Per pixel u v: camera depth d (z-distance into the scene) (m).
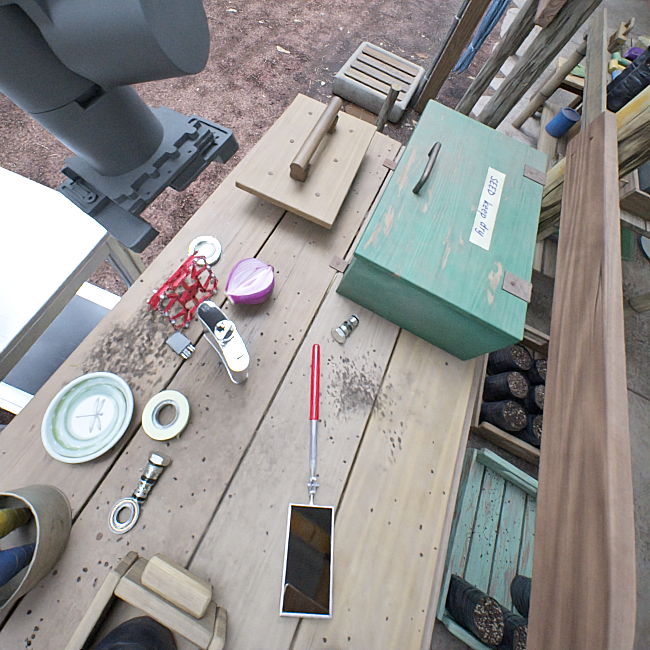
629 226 1.069
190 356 0.503
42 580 0.371
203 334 0.536
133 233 0.241
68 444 0.419
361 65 2.072
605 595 0.244
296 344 0.539
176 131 0.251
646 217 1.070
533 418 1.133
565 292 0.433
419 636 0.402
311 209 0.587
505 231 0.535
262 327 0.543
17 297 0.502
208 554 0.402
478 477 1.178
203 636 0.324
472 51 0.906
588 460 0.302
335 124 0.670
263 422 0.478
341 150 0.670
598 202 0.460
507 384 1.175
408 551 0.437
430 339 0.568
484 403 1.257
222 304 0.556
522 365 1.223
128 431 0.445
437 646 0.966
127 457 0.432
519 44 2.633
